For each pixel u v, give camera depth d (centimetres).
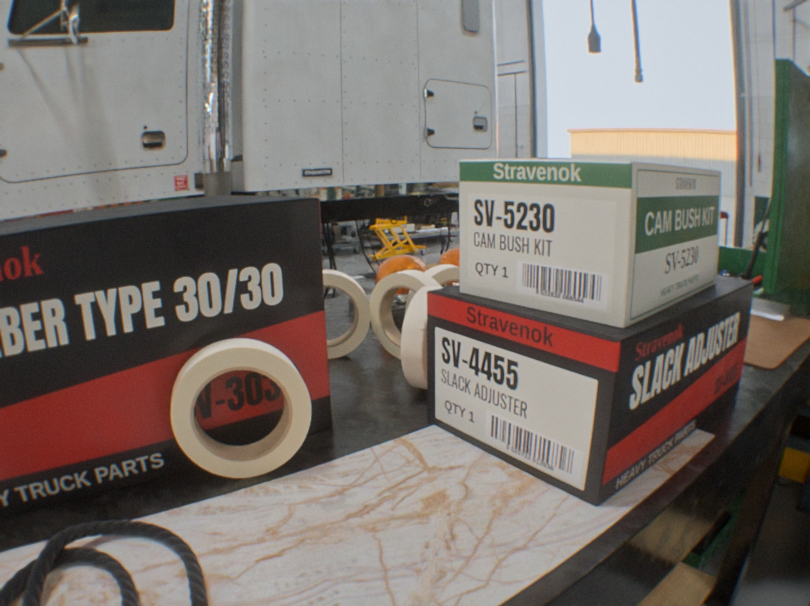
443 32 343.1
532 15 897.0
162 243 38.6
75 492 36.3
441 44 344.0
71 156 248.4
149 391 39.7
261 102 280.2
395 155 339.1
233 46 284.1
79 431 36.2
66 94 238.7
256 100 278.7
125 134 264.7
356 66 310.2
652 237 37.2
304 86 293.3
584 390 36.5
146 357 39.2
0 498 32.3
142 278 38.0
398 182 344.2
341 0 294.5
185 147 287.5
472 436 47.1
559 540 33.4
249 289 43.9
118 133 262.1
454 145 365.6
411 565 31.8
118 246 36.4
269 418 47.1
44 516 33.7
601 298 37.1
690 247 43.1
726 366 49.1
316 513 37.5
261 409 46.4
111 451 38.1
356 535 35.0
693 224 42.9
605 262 36.4
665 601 95.8
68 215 46.8
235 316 43.5
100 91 250.2
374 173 332.3
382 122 328.8
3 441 32.2
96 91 248.8
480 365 44.9
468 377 46.4
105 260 36.0
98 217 38.2
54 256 33.4
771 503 170.5
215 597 28.1
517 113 977.2
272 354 41.0
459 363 47.0
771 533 153.6
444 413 49.8
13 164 228.8
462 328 46.0
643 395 37.5
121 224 36.3
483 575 30.6
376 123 326.4
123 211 43.7
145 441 39.9
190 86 281.5
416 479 42.1
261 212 43.4
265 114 283.1
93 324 36.1
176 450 41.8
